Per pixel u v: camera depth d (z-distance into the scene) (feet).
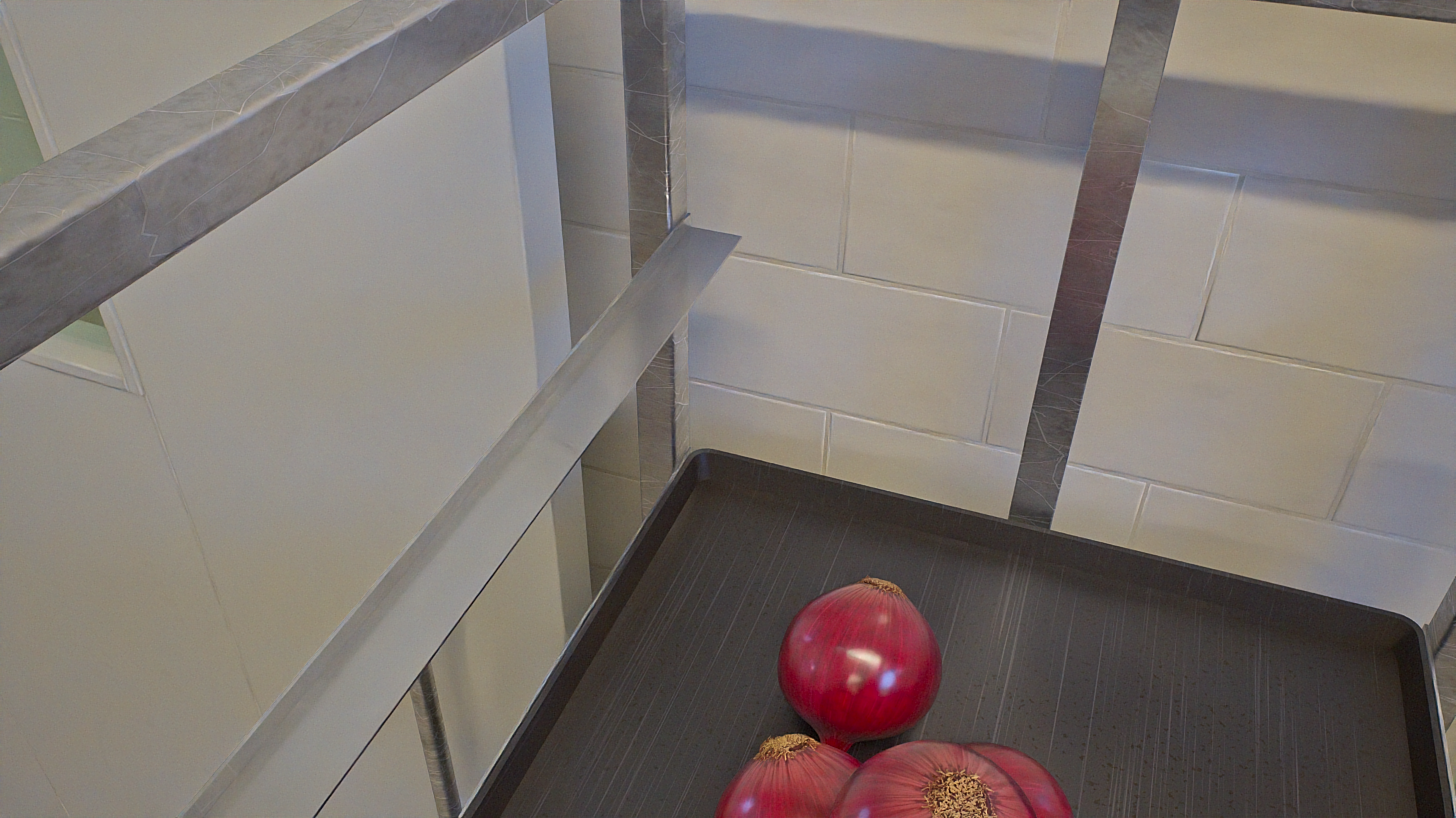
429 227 2.021
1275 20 1.760
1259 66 1.804
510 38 1.770
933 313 2.258
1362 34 1.730
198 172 0.917
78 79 2.145
